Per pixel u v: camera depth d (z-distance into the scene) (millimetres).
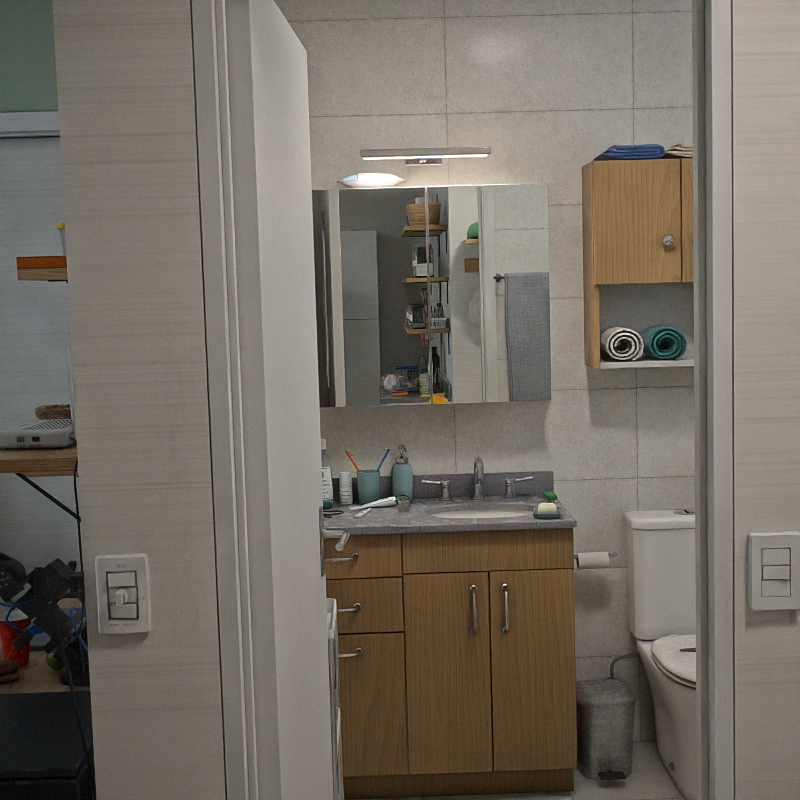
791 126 1793
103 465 1815
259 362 1916
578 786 3704
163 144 1773
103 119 1768
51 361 3943
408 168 3849
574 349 3917
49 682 2511
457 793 3663
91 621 1838
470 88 3831
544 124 3847
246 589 1875
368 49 3811
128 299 1793
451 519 3563
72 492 3985
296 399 2285
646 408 3941
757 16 1776
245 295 1907
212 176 1779
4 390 3948
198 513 1826
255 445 1929
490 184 3860
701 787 1923
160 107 1768
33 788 1953
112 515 1823
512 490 3879
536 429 3939
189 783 1865
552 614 3546
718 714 1875
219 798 1869
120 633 1829
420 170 3851
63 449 2001
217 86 1791
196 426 1813
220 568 1835
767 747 1882
